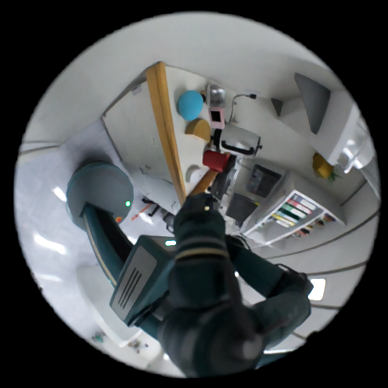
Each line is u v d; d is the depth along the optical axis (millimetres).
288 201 545
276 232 973
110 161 574
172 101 152
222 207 1448
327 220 351
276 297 51
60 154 188
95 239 239
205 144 380
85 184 319
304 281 65
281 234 842
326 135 50
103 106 180
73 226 367
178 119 197
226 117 453
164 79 92
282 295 52
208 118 307
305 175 505
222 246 84
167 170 364
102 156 494
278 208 680
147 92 141
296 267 582
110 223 413
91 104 100
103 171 403
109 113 256
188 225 107
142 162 433
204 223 107
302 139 368
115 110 228
